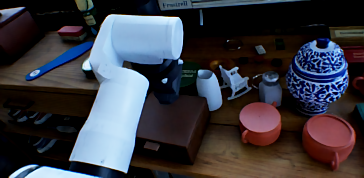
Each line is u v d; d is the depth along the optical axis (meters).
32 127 1.160
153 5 0.384
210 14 0.893
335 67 0.490
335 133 0.493
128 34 0.360
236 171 0.533
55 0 1.052
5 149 1.739
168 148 0.548
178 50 0.383
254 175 0.518
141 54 0.376
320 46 0.498
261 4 0.775
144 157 0.611
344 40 0.723
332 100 0.526
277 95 0.613
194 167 0.562
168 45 0.350
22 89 0.820
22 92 0.835
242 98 0.690
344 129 0.496
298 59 0.530
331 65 0.487
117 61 0.392
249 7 0.814
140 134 0.571
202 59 0.871
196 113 0.583
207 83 0.618
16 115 1.169
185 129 0.554
